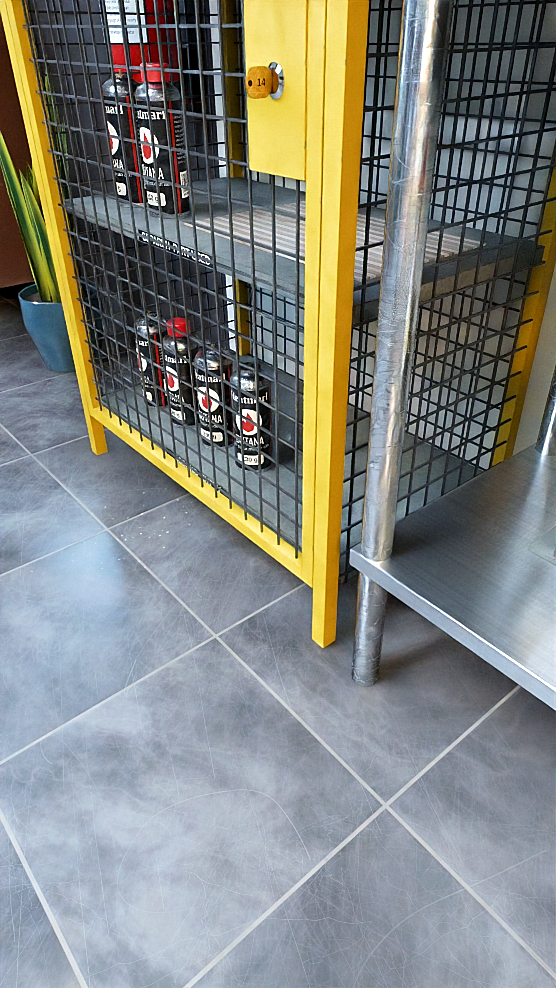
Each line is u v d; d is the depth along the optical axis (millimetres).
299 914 682
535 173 902
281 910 686
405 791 790
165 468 1173
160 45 764
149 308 1890
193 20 1313
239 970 644
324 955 653
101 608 1045
